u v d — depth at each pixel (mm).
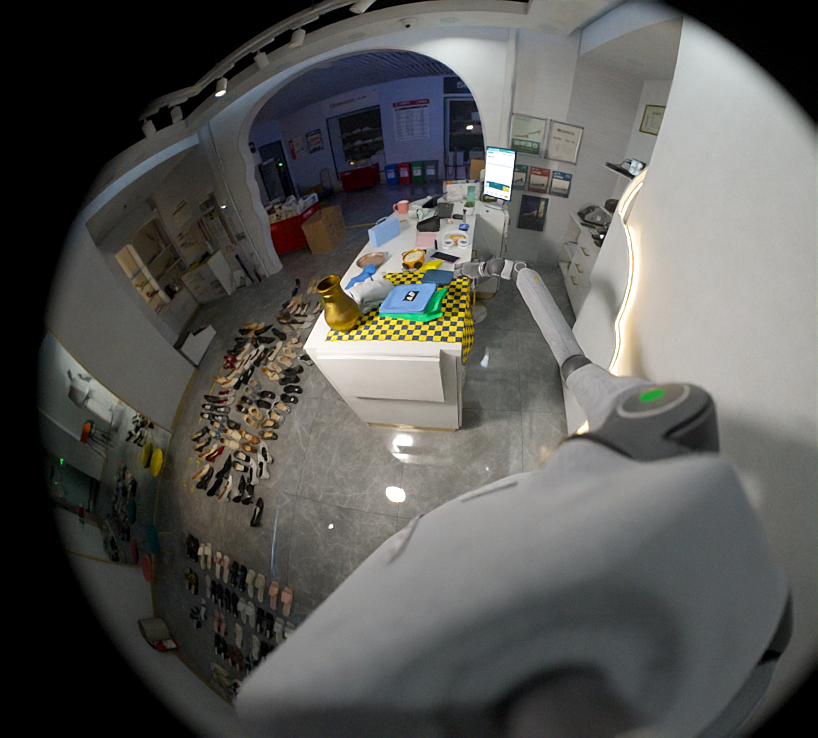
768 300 289
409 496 1490
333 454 1586
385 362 929
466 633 50
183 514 1103
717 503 63
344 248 2965
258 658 635
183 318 2216
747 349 391
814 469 152
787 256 184
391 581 103
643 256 844
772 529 233
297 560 1192
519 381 1930
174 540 933
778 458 271
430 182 4779
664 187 571
